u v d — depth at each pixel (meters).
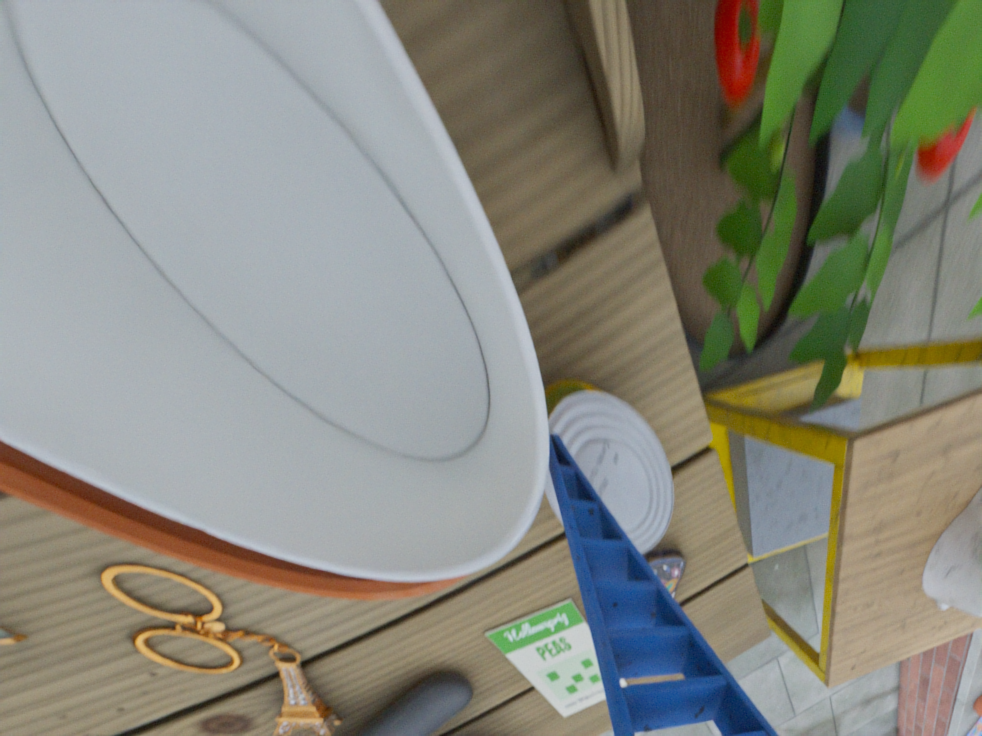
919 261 0.989
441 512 0.105
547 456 0.083
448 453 0.121
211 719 0.321
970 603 0.576
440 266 0.103
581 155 0.222
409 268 0.102
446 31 0.199
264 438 0.096
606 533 0.092
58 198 0.087
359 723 0.356
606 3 0.185
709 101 0.595
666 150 0.600
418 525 0.101
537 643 0.359
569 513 0.084
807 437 0.506
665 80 0.576
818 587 1.474
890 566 0.567
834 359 0.497
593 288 0.244
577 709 0.425
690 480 0.322
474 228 0.066
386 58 0.059
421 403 0.114
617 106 0.199
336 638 0.308
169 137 0.090
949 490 0.522
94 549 0.253
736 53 0.432
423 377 0.112
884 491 0.484
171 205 0.094
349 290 0.102
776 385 0.900
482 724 0.398
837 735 2.280
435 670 0.347
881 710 2.275
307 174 0.094
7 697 0.285
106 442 0.076
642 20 0.554
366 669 0.329
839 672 0.687
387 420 0.114
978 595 0.547
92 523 0.154
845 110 0.708
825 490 0.982
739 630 0.442
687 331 0.703
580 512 0.089
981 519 0.534
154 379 0.087
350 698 0.339
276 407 0.104
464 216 0.067
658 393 0.281
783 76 0.301
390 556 0.091
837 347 0.475
